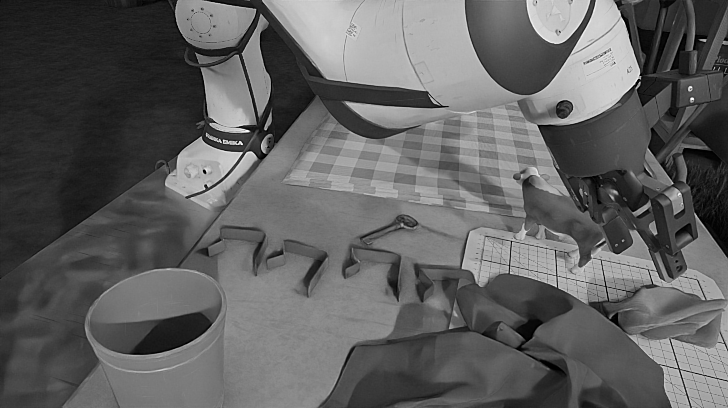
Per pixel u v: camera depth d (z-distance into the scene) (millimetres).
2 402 564
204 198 939
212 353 339
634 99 381
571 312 452
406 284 533
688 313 470
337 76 352
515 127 921
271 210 639
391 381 419
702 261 603
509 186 723
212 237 583
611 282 554
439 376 396
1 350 625
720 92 410
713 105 1118
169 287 380
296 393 409
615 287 547
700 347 478
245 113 863
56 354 625
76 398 392
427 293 510
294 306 494
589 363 443
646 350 470
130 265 778
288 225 613
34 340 641
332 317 485
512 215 664
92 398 393
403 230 620
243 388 410
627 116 378
